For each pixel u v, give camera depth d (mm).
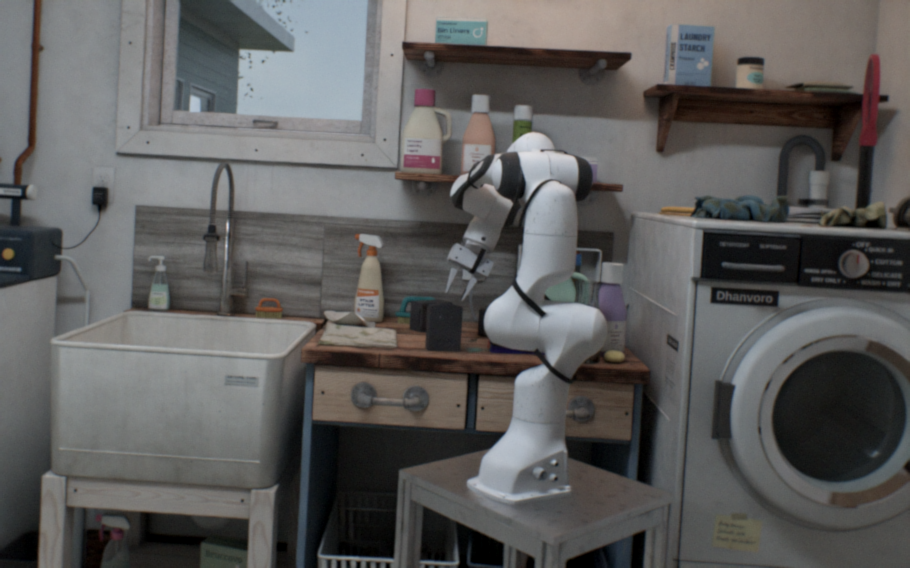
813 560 1972
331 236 2788
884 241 1932
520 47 2524
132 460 2201
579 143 2758
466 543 2811
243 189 2805
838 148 2678
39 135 2825
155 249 2811
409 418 2192
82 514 2816
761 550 1976
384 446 2812
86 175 2823
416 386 2184
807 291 1955
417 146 2610
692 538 1982
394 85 2756
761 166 2738
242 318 2704
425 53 2548
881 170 2632
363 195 2790
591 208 2763
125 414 2194
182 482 2200
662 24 2737
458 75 2767
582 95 2753
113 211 2823
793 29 2722
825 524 1922
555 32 2751
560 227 1780
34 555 2528
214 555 2341
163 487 2210
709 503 1978
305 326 2694
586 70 2743
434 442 2805
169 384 2184
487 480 1770
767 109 2714
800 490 1912
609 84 2749
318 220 2787
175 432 2192
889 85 2613
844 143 2652
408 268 2781
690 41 2622
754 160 2739
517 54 2532
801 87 2597
